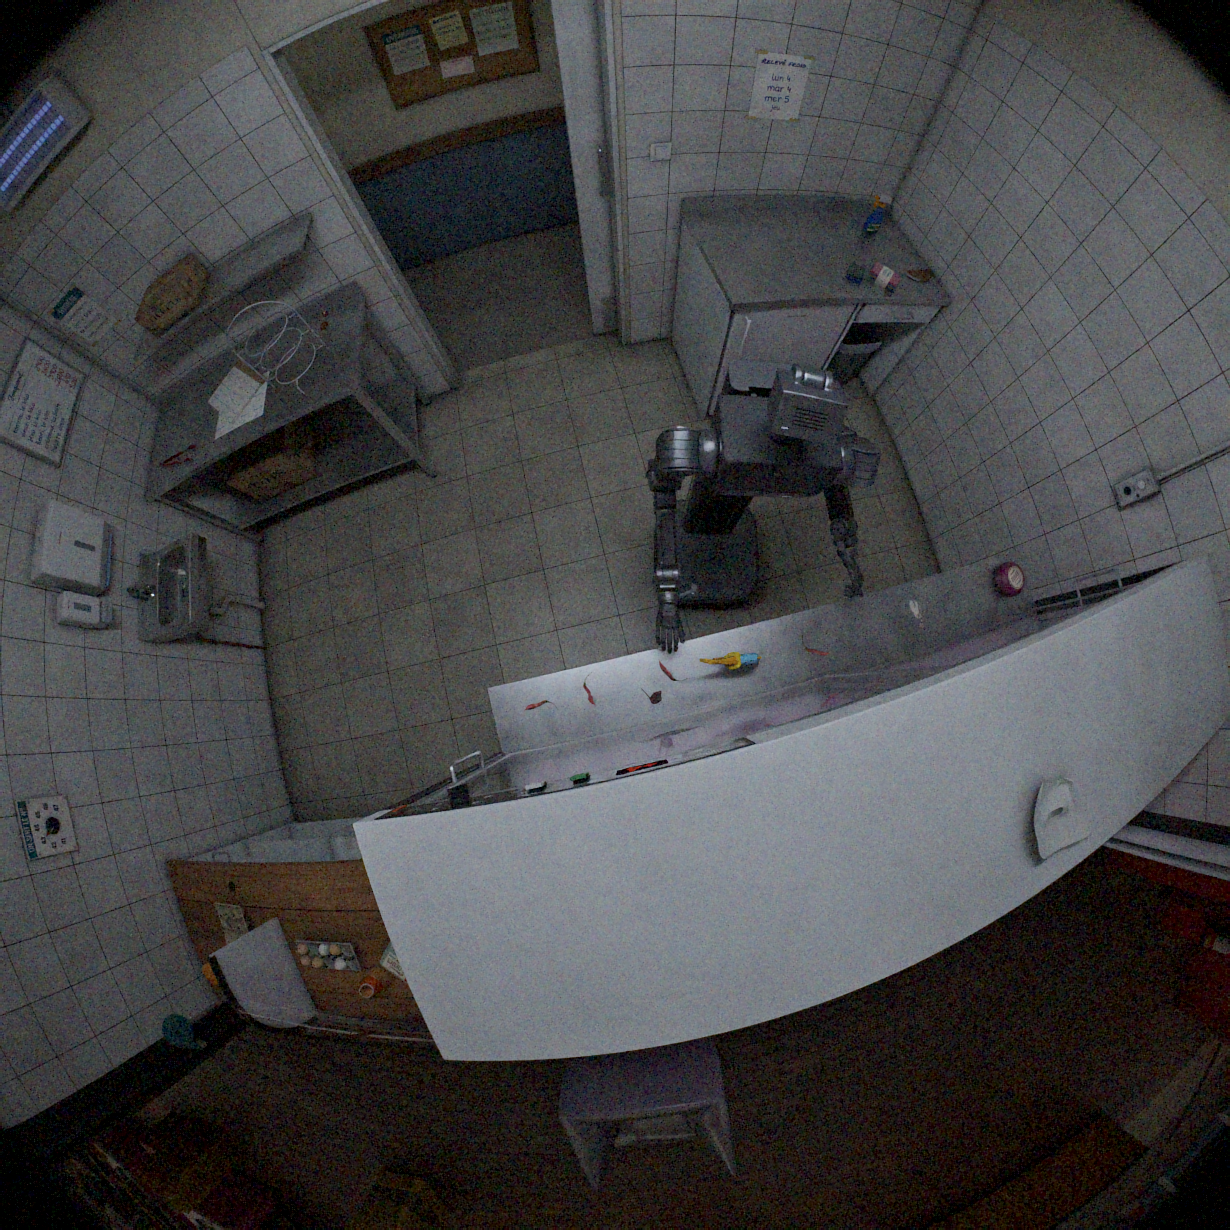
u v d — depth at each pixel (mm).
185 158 585
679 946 578
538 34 1149
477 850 609
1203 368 483
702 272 1591
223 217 886
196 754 1572
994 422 1489
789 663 1428
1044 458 1278
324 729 2190
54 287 612
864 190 1393
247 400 1469
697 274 1651
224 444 1464
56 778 804
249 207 910
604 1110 1232
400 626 2247
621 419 2350
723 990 564
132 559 1376
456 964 583
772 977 563
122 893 916
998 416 1454
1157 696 577
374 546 2312
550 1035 560
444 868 606
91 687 1068
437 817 617
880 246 1481
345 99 1200
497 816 615
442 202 2146
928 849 579
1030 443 1327
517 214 2416
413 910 597
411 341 1946
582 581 2240
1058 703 595
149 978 842
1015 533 1556
